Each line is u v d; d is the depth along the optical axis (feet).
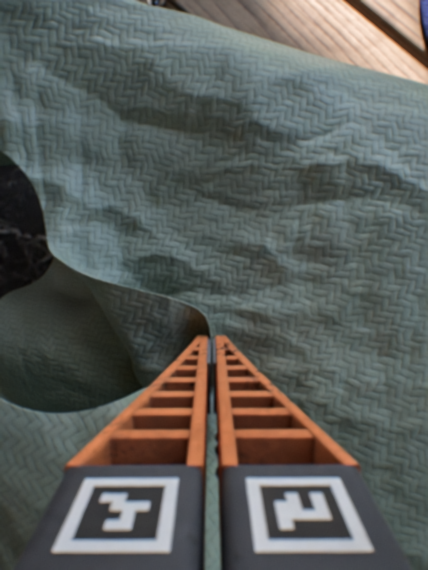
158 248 0.597
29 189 0.808
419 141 0.521
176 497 0.207
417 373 0.510
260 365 0.567
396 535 0.497
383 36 0.836
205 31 0.542
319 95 0.532
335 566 0.167
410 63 0.828
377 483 0.512
